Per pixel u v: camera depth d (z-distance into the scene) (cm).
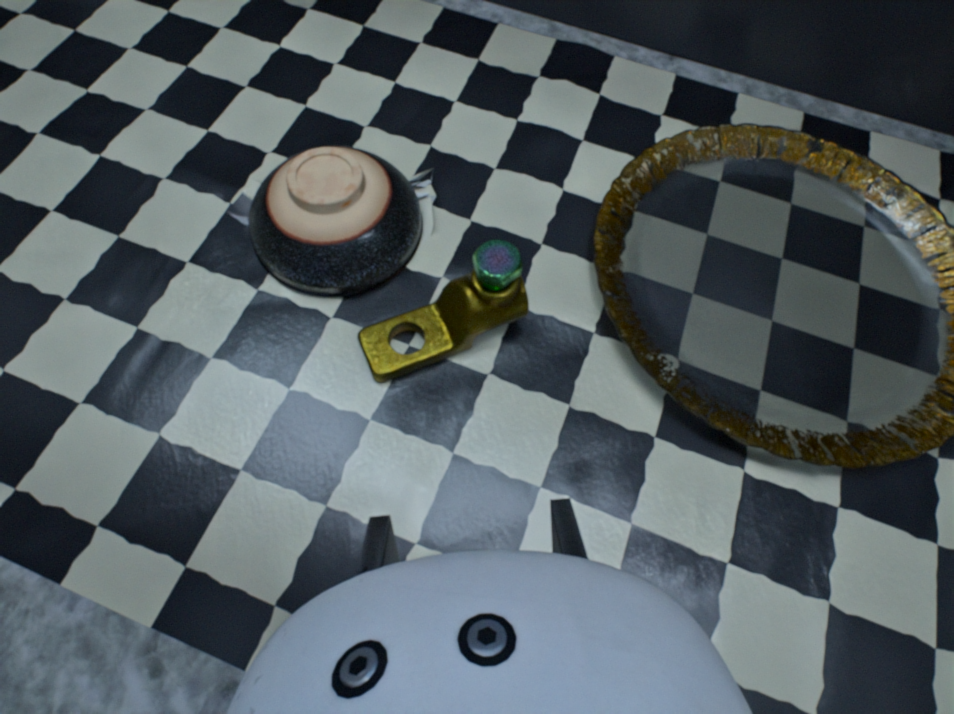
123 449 23.7
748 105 35.0
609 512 23.5
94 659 20.4
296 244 25.7
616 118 33.9
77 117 31.7
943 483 24.8
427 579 7.1
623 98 34.7
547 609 6.4
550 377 26.1
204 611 21.2
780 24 32.9
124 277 27.4
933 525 23.9
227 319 26.7
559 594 6.7
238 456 23.8
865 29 31.5
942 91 32.8
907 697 21.0
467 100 34.0
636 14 35.5
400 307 27.4
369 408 25.0
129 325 26.3
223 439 24.1
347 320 27.0
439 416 24.9
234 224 29.1
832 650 21.6
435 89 34.3
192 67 34.0
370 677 5.8
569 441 24.8
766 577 22.7
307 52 35.2
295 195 25.1
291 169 25.7
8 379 24.8
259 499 23.1
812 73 34.6
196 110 32.5
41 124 31.2
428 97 33.9
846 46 32.6
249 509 22.9
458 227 29.7
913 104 34.0
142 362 25.5
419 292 27.8
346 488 23.4
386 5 37.6
